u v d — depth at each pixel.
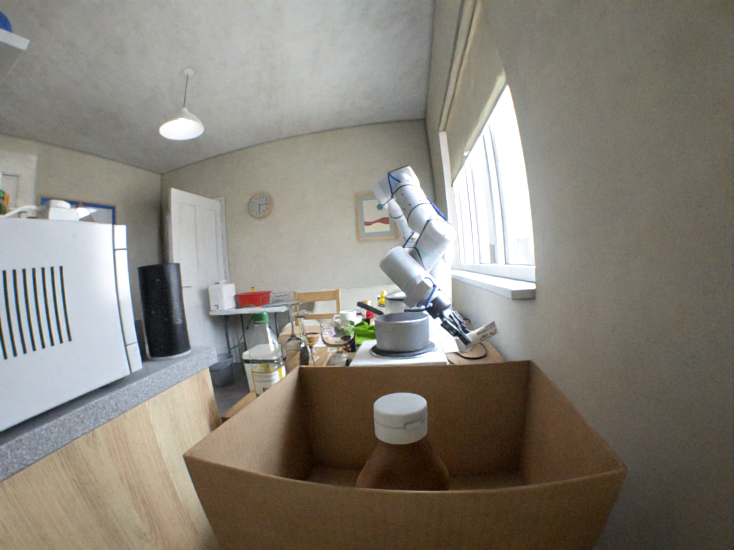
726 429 0.138
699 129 0.152
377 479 0.204
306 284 3.376
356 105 2.609
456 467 0.391
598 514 0.131
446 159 2.204
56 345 0.279
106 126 1.911
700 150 0.161
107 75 1.281
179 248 2.677
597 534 0.131
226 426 0.254
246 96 2.172
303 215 3.289
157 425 0.450
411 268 0.926
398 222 1.324
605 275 0.409
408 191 1.057
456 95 1.532
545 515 0.139
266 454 0.313
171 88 1.750
